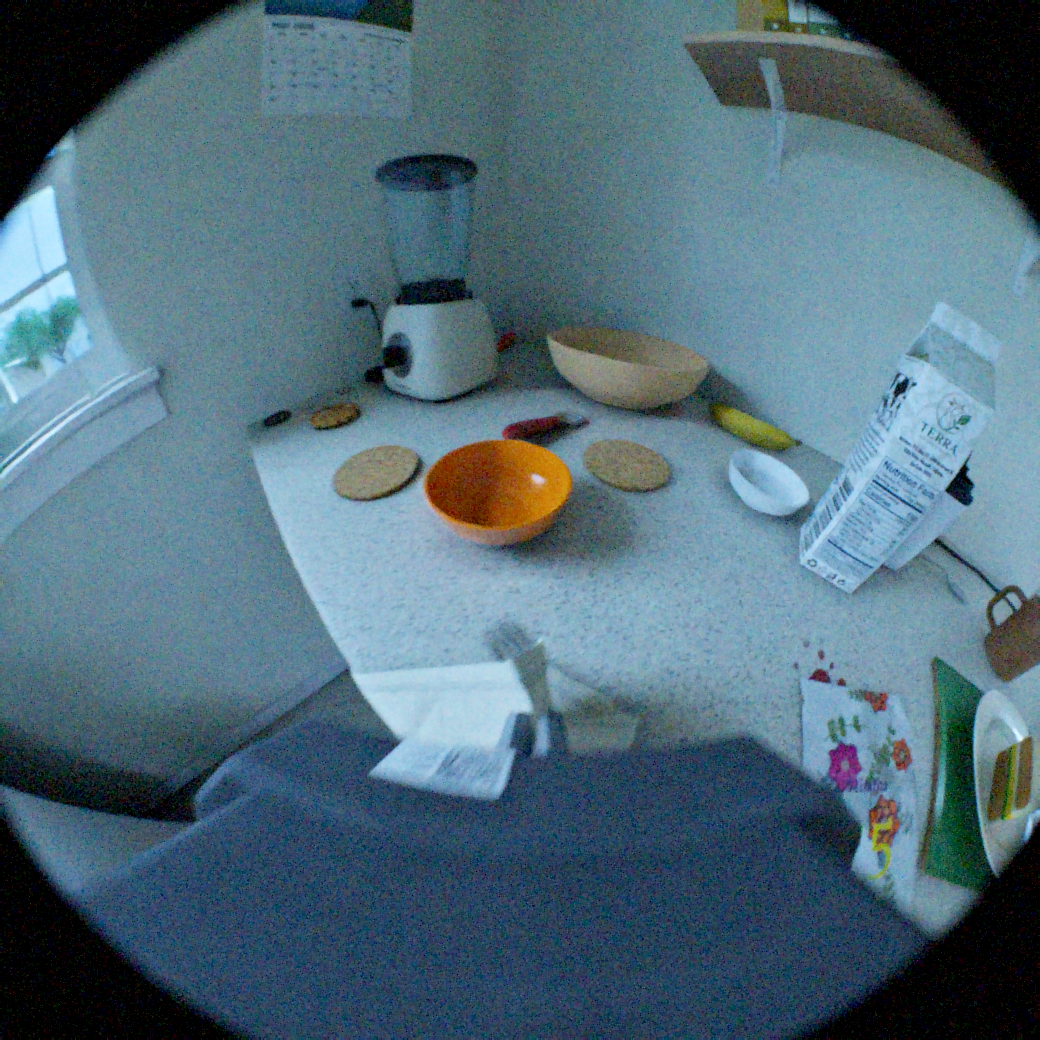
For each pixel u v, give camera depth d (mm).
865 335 272
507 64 258
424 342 394
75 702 229
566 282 601
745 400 489
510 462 298
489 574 236
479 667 129
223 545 505
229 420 418
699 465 353
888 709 126
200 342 313
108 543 292
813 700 148
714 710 158
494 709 119
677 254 417
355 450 363
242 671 652
